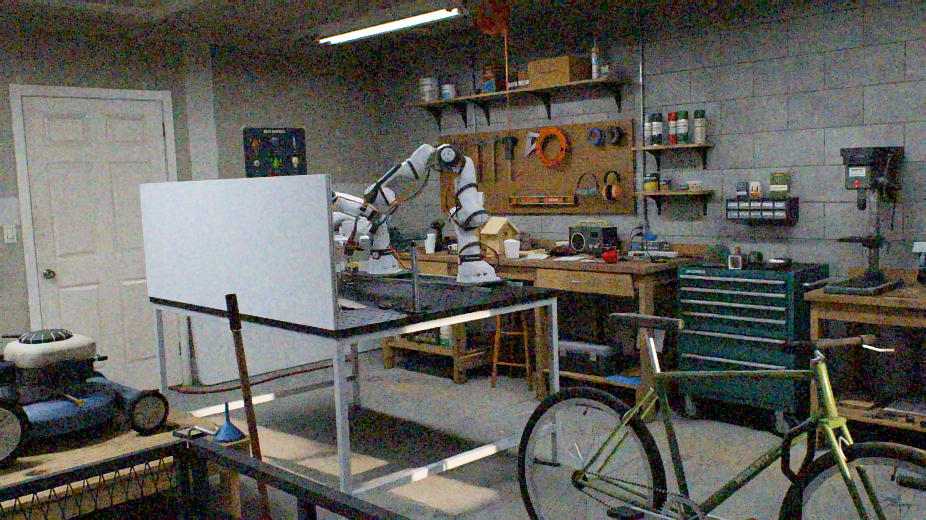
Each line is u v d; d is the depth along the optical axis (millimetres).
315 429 4956
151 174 5929
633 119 5458
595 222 5588
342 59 7036
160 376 4492
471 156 6491
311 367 6627
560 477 4013
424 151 4213
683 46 5155
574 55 5741
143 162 5893
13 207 5309
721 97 5012
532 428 3256
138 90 5820
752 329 4511
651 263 4859
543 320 5334
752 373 2631
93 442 3452
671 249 5328
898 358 4447
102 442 3447
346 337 3258
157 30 5914
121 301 5827
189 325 6174
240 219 3654
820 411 2476
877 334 4510
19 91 5290
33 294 5397
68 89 5496
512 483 3960
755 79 4851
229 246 3752
